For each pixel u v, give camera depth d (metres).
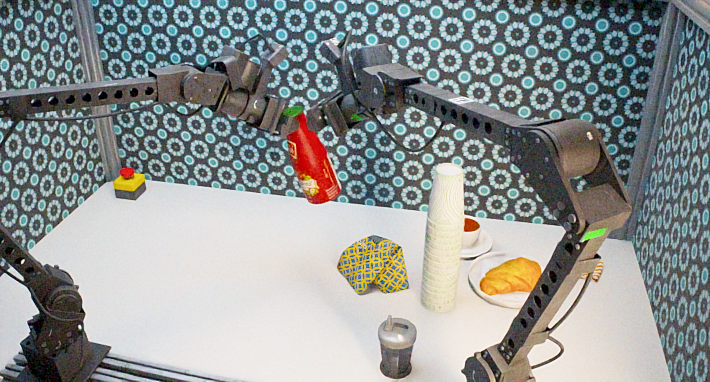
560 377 1.136
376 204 1.703
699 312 1.023
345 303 1.340
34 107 0.917
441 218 1.198
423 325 1.276
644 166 1.447
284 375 1.149
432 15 1.419
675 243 1.200
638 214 1.504
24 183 1.459
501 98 1.480
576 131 0.670
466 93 1.494
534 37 1.391
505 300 1.336
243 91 1.132
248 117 1.146
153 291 1.367
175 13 1.553
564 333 1.245
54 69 1.527
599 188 0.669
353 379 1.141
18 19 1.371
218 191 1.777
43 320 1.075
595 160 0.678
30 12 1.408
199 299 1.346
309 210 1.686
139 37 1.609
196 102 1.060
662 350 1.189
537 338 0.812
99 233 1.575
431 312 1.312
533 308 0.777
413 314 1.307
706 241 1.033
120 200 1.728
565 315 0.775
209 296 1.356
